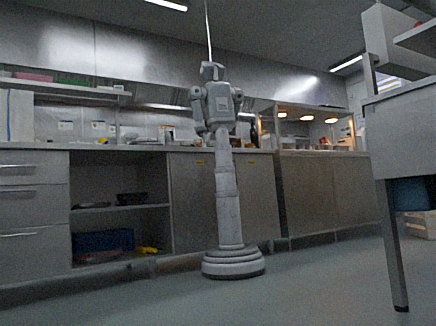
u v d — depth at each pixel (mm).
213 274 1824
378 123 1202
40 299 1719
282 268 1994
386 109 1175
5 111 1992
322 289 1486
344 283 1554
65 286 1982
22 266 1583
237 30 4003
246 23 3861
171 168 2085
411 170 1100
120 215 2512
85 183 2413
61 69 3279
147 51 3823
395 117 1147
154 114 4842
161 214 2183
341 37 4395
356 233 3366
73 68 3343
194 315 1278
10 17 3107
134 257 1968
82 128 4262
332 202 2807
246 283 1705
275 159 2610
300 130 6479
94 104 4374
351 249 2456
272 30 4069
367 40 1326
